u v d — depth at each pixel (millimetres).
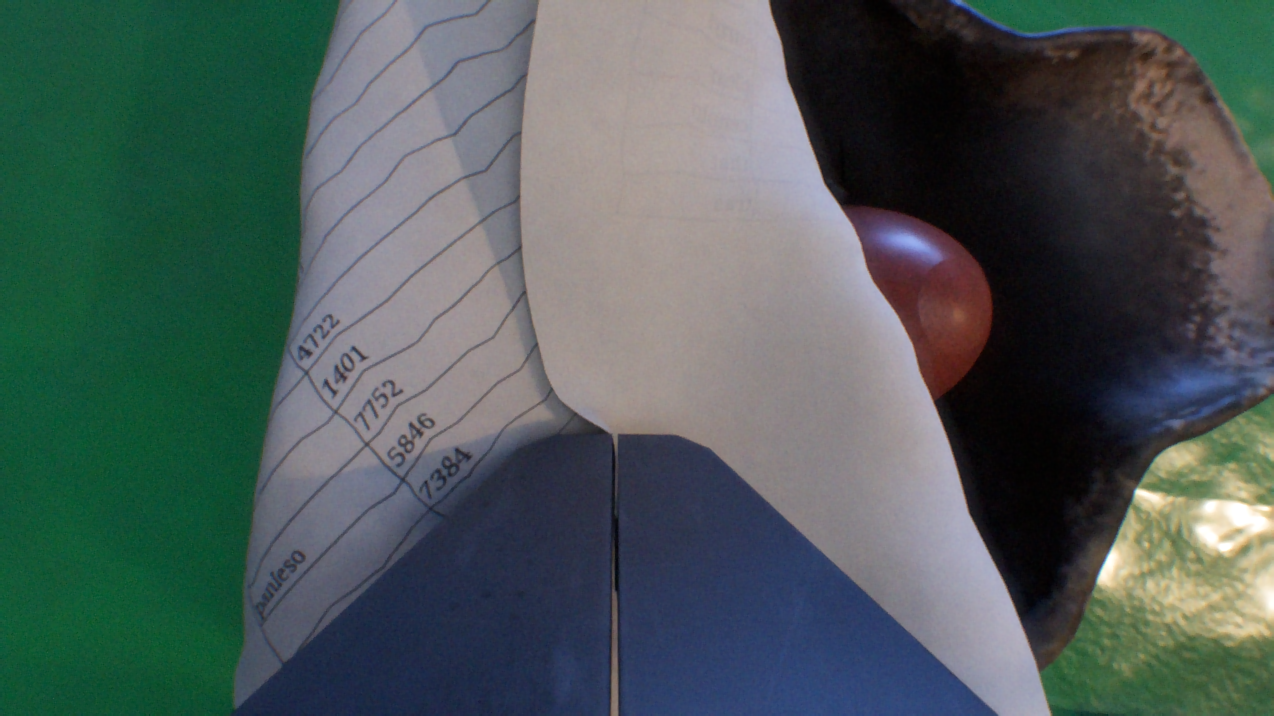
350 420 87
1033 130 140
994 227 151
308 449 86
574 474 82
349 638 53
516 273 99
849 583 62
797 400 105
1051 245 145
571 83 84
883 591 101
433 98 96
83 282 185
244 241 189
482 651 52
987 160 147
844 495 103
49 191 187
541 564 63
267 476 87
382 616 56
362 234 90
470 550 66
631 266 99
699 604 58
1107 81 132
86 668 175
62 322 184
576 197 92
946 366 111
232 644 178
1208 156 135
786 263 101
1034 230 146
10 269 184
